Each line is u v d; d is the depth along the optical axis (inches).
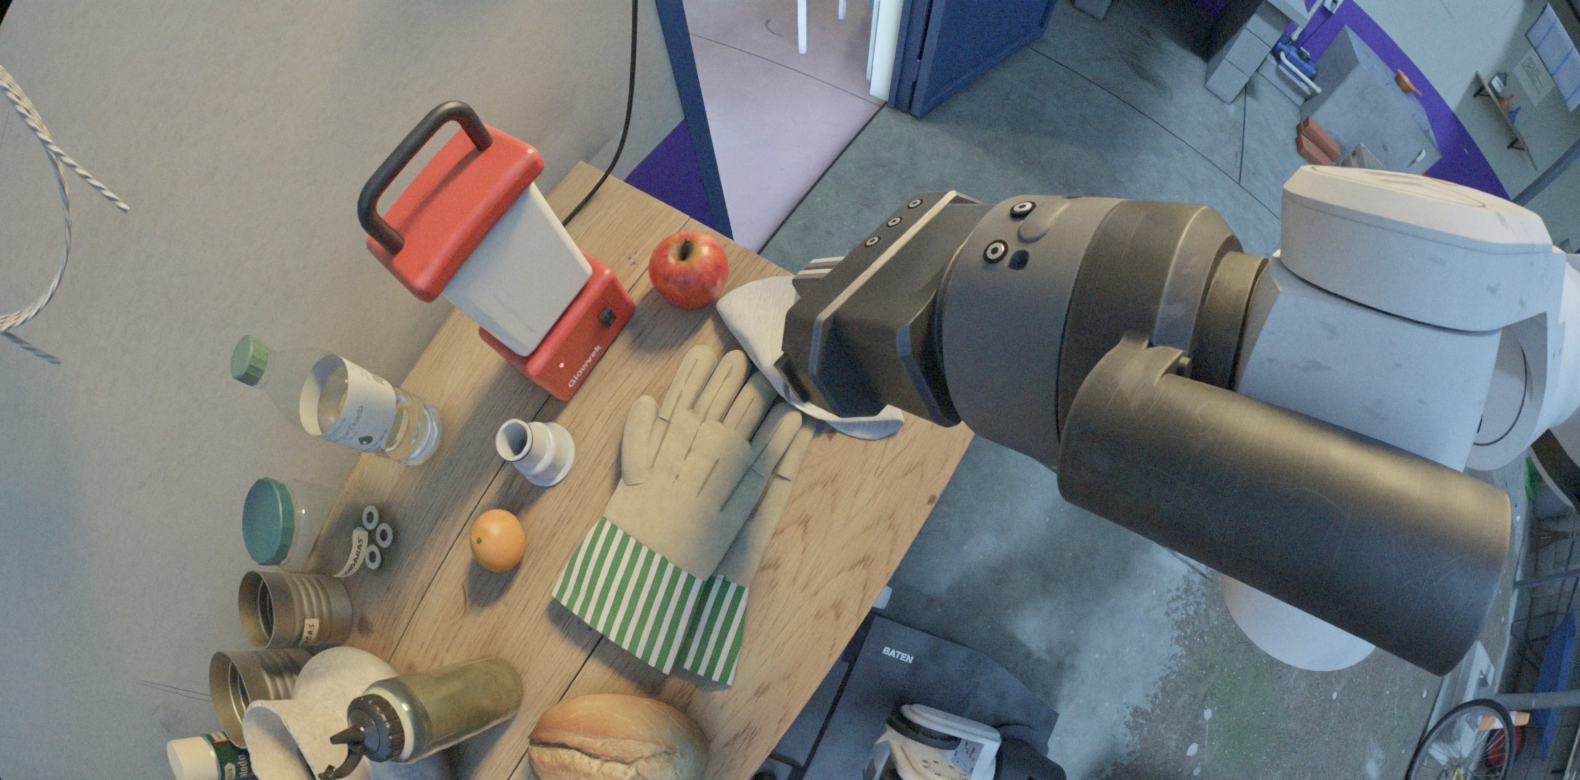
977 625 45.74
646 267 19.08
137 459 7.56
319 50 8.72
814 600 15.81
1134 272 4.20
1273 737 39.18
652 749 12.22
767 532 16.28
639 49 20.75
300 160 10.26
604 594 14.94
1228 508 2.77
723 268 17.11
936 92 60.14
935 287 6.79
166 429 8.65
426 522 16.50
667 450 16.16
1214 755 39.66
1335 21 51.81
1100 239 4.62
